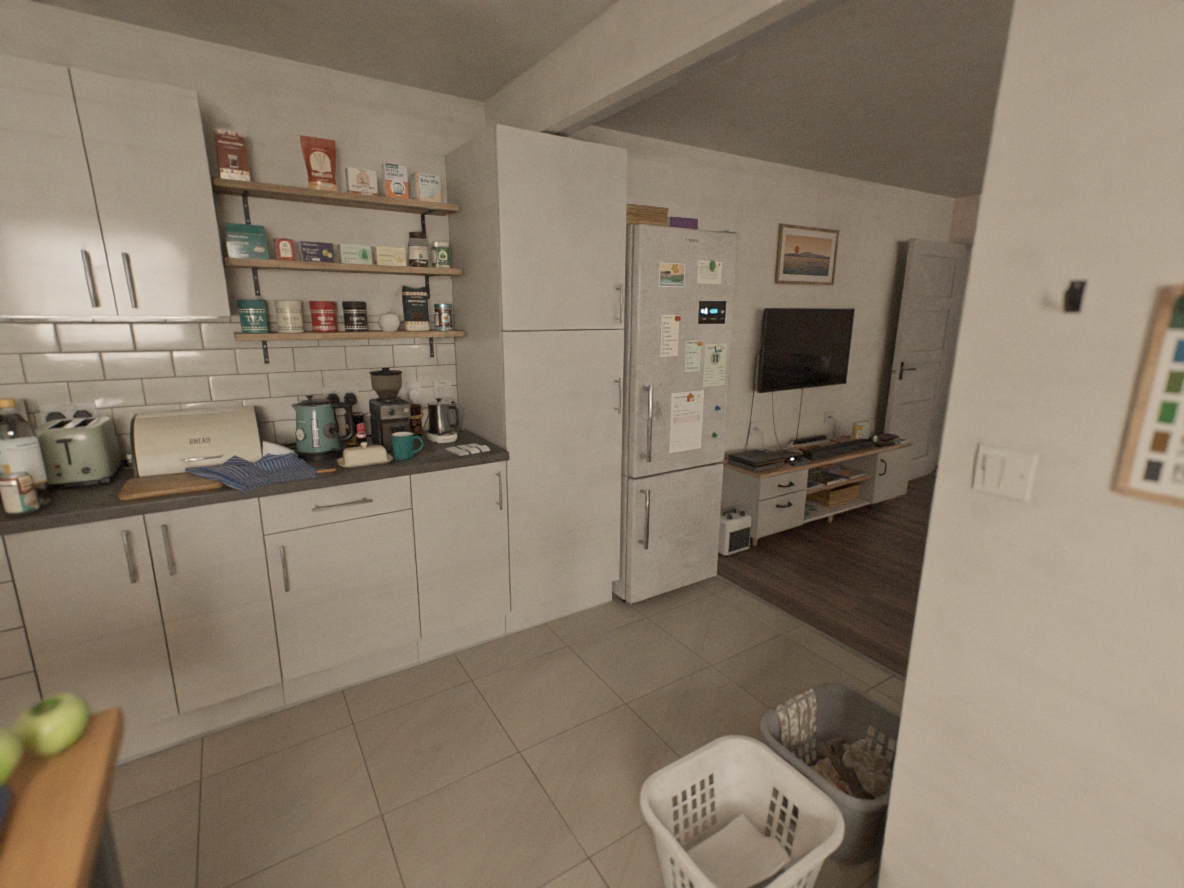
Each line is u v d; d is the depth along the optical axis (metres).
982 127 2.966
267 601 2.009
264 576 1.987
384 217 2.496
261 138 2.211
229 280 2.243
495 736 2.044
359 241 2.462
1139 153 0.833
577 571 2.732
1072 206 0.901
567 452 2.565
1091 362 0.903
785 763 1.590
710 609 2.905
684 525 2.949
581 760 1.940
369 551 2.167
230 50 2.113
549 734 2.055
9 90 1.630
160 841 1.656
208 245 1.930
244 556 1.941
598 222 2.418
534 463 2.483
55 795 0.726
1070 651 0.973
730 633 2.695
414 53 2.131
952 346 5.139
